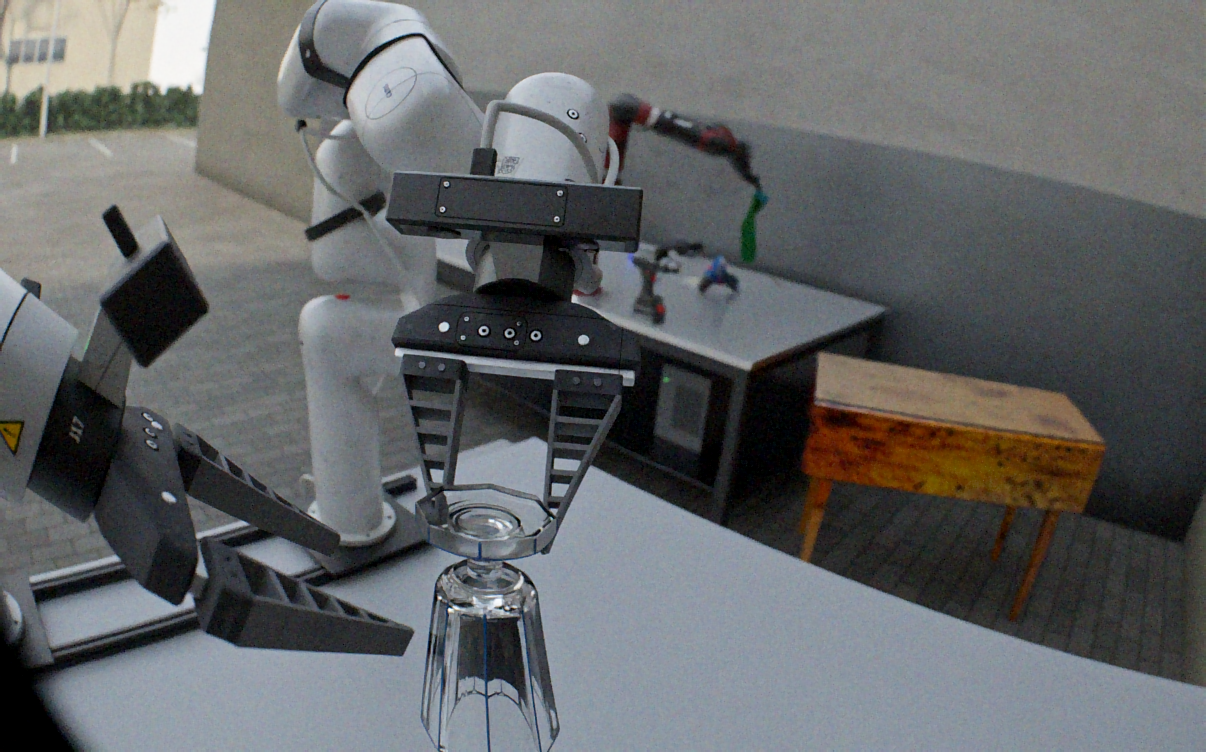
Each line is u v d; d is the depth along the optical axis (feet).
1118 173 9.300
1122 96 9.109
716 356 7.818
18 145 34.342
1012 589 7.885
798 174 12.215
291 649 0.614
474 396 11.559
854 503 9.910
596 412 9.919
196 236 18.247
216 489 0.855
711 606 2.888
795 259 12.409
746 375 7.675
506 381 10.442
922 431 6.844
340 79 2.003
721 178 13.045
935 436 6.832
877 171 11.442
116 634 1.608
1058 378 10.103
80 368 0.568
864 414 6.926
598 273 1.495
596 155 1.464
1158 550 8.802
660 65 13.522
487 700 0.951
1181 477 8.998
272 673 1.873
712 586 3.037
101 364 0.588
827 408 6.976
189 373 9.759
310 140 21.610
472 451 3.919
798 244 12.350
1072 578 8.125
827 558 8.405
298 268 16.961
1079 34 9.342
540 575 2.908
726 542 3.422
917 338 11.346
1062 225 9.880
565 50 14.809
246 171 25.352
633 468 10.100
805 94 11.980
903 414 6.911
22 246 13.468
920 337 11.316
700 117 13.155
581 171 1.401
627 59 13.935
